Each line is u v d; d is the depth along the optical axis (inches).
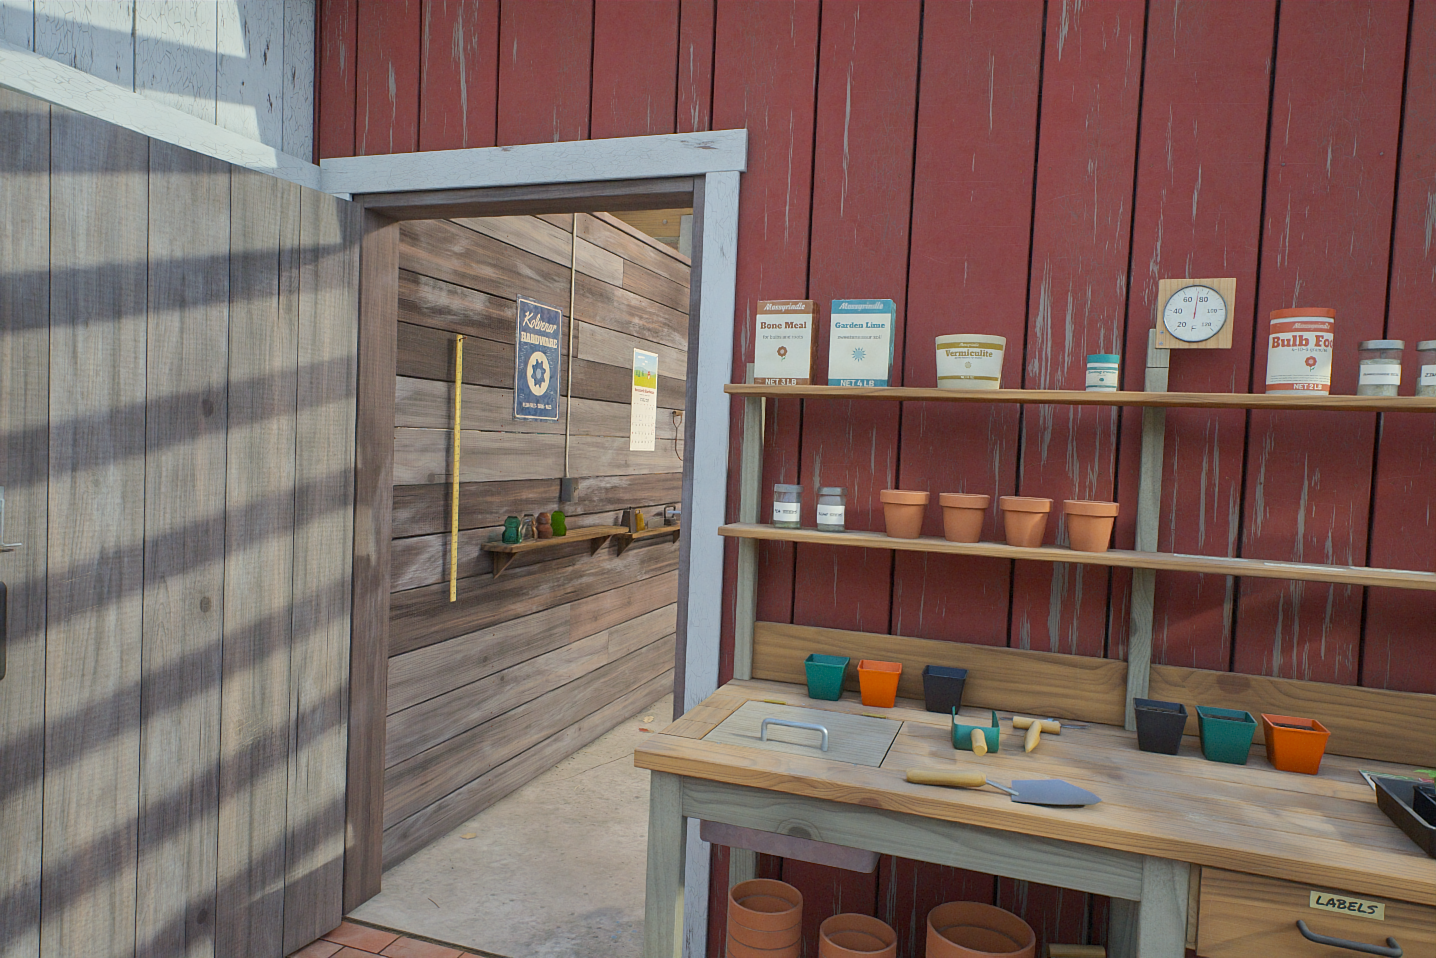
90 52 82.49
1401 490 73.45
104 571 79.61
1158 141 78.41
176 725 86.27
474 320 130.93
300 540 97.37
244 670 92.31
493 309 135.22
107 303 78.60
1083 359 80.73
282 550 95.46
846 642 86.45
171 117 88.20
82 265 76.68
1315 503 75.36
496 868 121.79
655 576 197.66
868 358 79.84
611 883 118.96
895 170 85.64
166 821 85.98
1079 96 80.29
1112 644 80.65
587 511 166.43
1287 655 76.30
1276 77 75.53
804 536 80.21
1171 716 71.47
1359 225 73.90
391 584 117.33
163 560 84.20
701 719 75.85
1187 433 78.26
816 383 83.64
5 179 71.45
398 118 103.34
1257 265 77.33
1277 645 76.51
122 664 81.46
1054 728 75.75
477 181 99.28
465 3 100.07
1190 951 79.34
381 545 111.00
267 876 96.22
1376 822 60.38
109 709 80.69
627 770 159.34
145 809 84.12
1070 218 80.77
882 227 86.17
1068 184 80.75
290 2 102.93
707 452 91.60
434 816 128.54
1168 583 79.08
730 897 78.58
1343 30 73.93
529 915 110.32
